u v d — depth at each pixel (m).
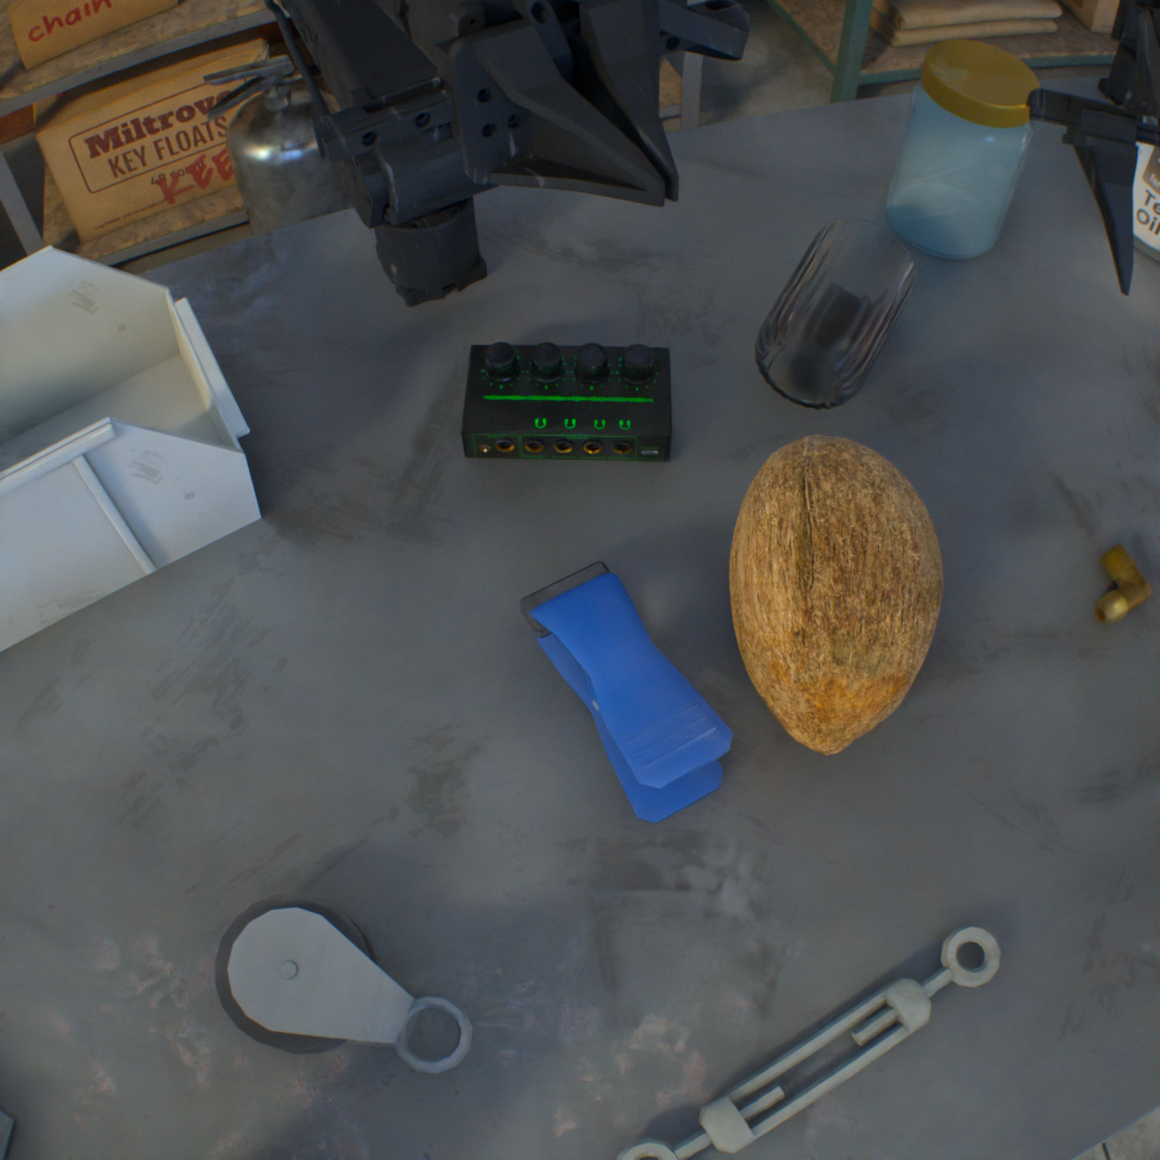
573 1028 0.455
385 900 0.484
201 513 0.555
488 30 0.337
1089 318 0.650
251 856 0.494
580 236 0.684
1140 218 0.666
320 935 0.451
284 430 0.613
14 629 0.540
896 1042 0.438
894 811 0.500
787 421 0.610
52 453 0.462
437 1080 0.444
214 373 0.564
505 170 0.379
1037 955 0.462
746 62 2.108
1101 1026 0.442
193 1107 0.435
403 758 0.518
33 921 0.476
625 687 0.484
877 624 0.454
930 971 0.462
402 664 0.542
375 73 0.559
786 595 0.462
